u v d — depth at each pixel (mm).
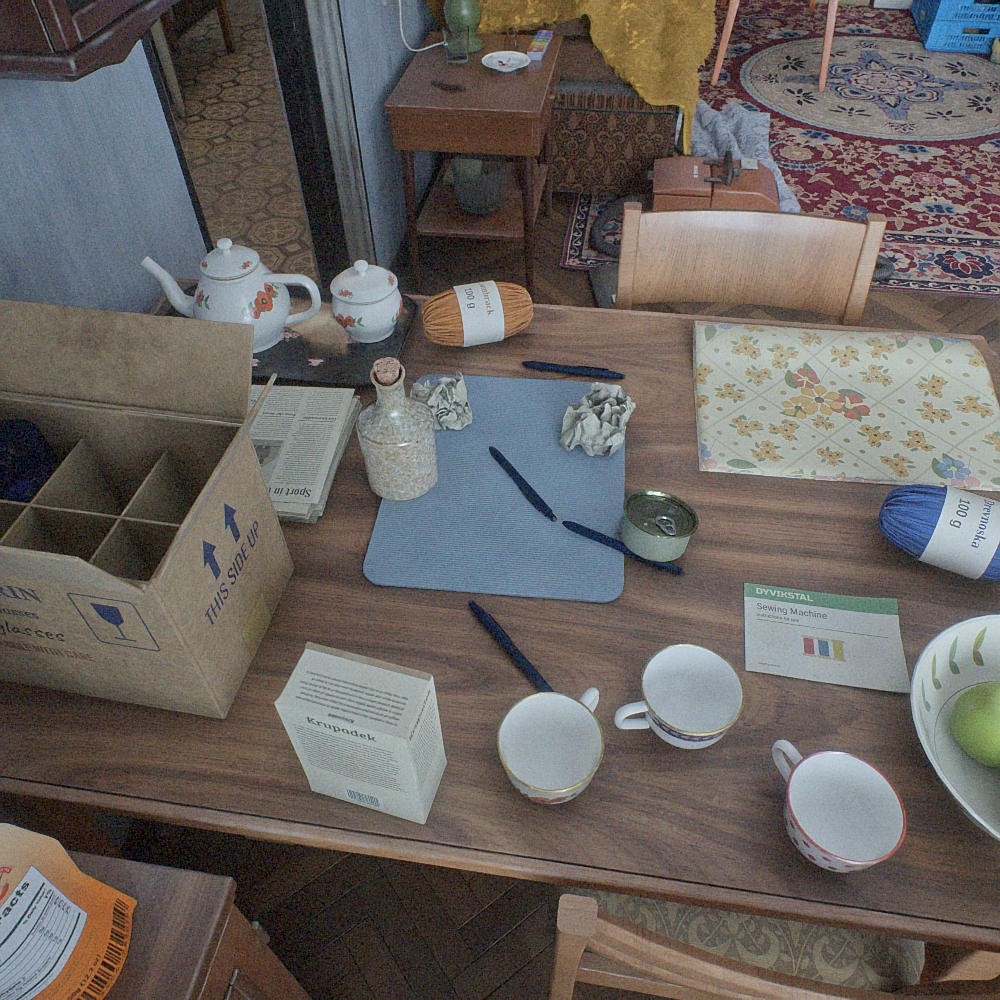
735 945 860
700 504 917
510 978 1252
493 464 962
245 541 739
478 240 2790
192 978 572
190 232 1355
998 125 3344
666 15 2959
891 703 743
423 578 846
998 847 654
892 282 2554
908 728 726
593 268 2594
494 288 1082
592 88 2672
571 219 2867
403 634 804
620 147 2771
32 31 819
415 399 900
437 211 2525
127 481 802
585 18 2556
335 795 687
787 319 2438
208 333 713
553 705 698
